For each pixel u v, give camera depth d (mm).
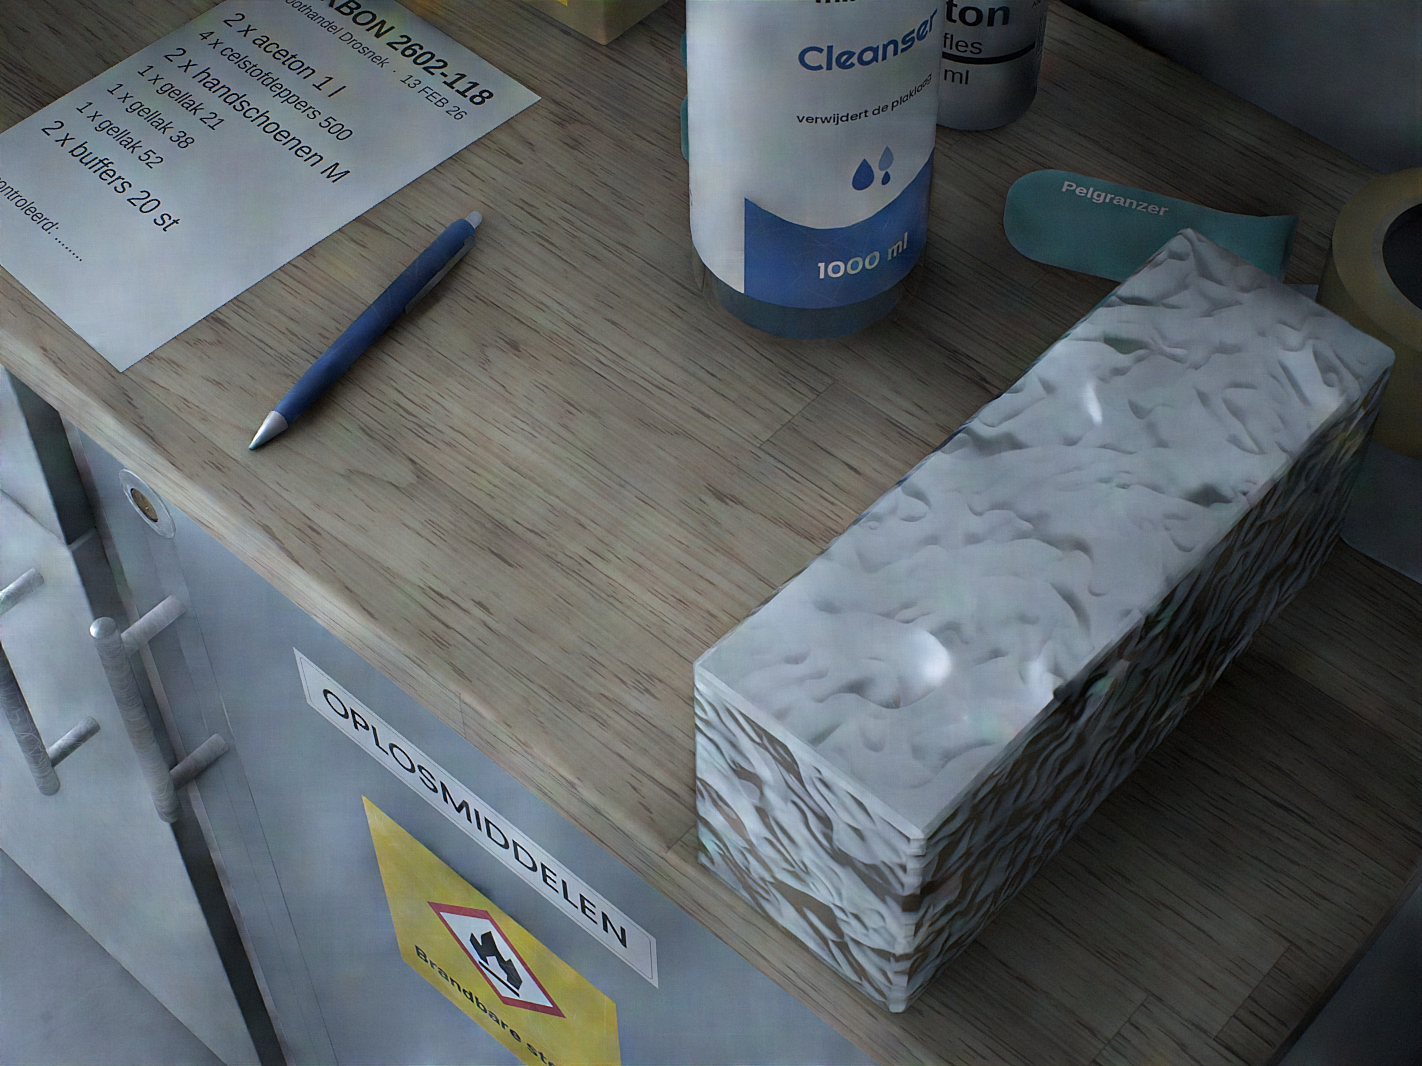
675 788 716
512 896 926
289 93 925
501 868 914
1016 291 850
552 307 847
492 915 957
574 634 753
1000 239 867
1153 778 716
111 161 901
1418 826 703
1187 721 729
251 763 1074
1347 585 762
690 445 804
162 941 1432
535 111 916
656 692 739
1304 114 920
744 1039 842
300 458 802
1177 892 690
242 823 1154
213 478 797
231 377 827
